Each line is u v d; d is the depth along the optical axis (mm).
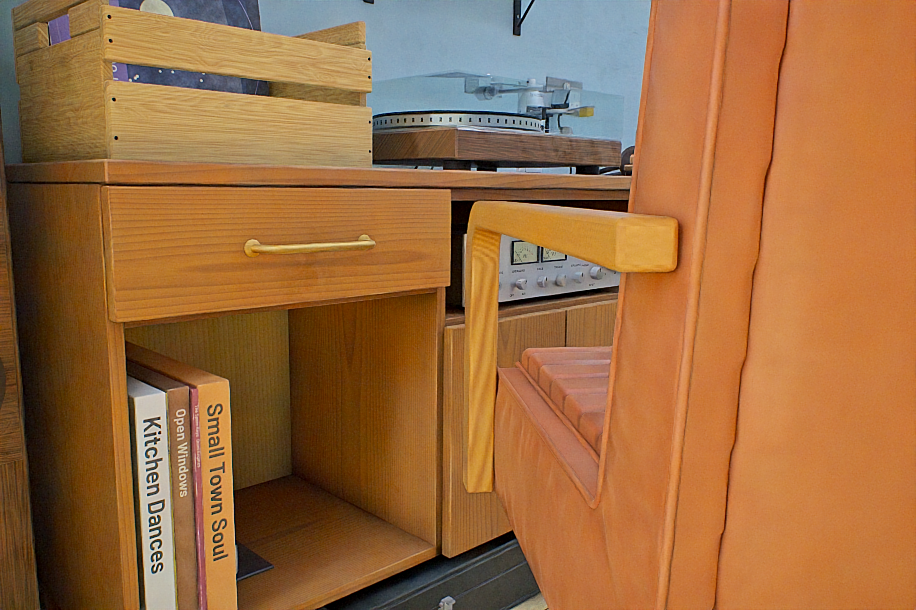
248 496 1361
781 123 417
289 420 1453
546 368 949
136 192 779
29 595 906
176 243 815
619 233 433
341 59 1012
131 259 784
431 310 1132
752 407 459
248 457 1400
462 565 1210
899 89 413
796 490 471
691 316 434
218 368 1337
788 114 415
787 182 424
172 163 803
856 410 461
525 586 1334
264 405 1411
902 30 405
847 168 421
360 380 1277
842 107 412
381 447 1254
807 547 482
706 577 486
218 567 930
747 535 479
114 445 817
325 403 1360
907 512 485
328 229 947
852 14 400
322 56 990
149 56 832
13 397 866
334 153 1021
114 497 830
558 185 1250
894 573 496
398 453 1223
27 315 1000
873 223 431
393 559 1136
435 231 1073
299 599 1023
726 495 479
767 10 399
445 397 1144
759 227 431
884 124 417
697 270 427
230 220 855
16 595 895
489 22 1749
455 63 1691
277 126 955
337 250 917
